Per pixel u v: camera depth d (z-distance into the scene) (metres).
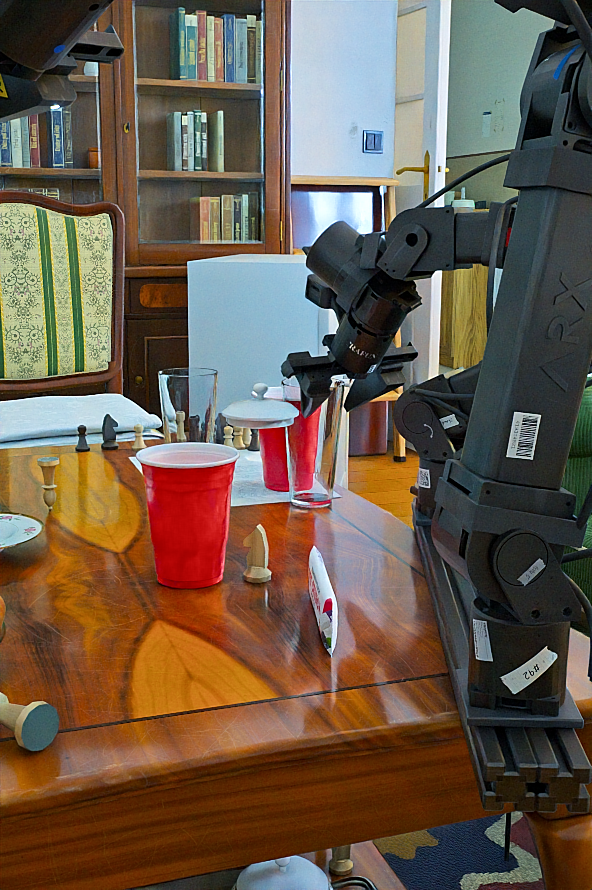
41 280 2.132
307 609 0.899
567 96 0.556
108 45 0.624
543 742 0.607
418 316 3.867
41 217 2.140
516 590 0.596
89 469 1.405
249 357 2.551
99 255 2.189
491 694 0.633
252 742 0.668
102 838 0.681
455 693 0.728
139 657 0.797
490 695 0.634
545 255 0.575
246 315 2.531
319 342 2.521
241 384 2.567
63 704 0.719
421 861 1.409
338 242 1.050
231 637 0.837
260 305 2.522
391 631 0.851
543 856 0.804
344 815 0.739
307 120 3.687
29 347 2.132
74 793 0.617
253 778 0.709
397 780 0.748
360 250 1.046
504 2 0.578
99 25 3.102
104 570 0.997
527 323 0.582
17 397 3.185
